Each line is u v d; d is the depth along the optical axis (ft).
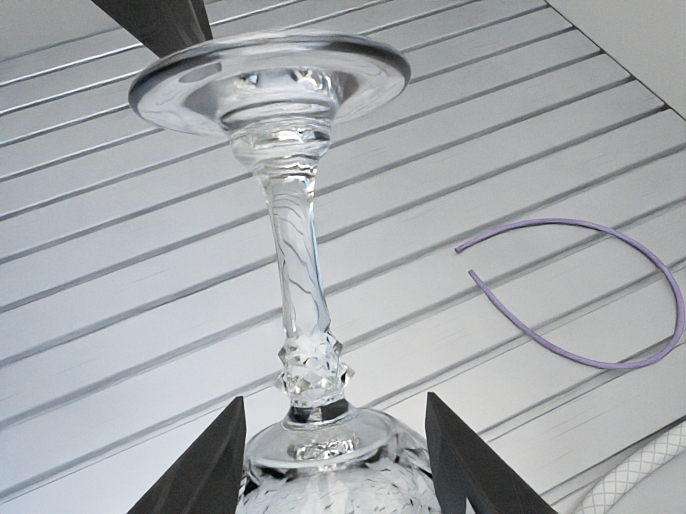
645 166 1.844
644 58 2.031
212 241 1.728
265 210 1.804
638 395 1.400
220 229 1.782
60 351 1.529
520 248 1.671
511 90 2.086
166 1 0.538
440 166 1.876
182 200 1.869
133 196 1.848
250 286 1.628
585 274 1.610
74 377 1.483
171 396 1.443
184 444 1.370
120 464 1.348
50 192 1.872
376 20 2.379
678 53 1.889
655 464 1.257
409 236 1.712
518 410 1.389
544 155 1.933
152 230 1.762
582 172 1.837
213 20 2.423
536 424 1.367
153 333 1.551
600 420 1.367
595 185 1.853
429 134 1.966
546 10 2.377
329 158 1.916
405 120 2.040
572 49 2.216
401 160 1.909
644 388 1.410
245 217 1.788
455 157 1.898
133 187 1.872
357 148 1.939
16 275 1.681
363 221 1.763
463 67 2.175
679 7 1.821
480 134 1.991
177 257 1.698
